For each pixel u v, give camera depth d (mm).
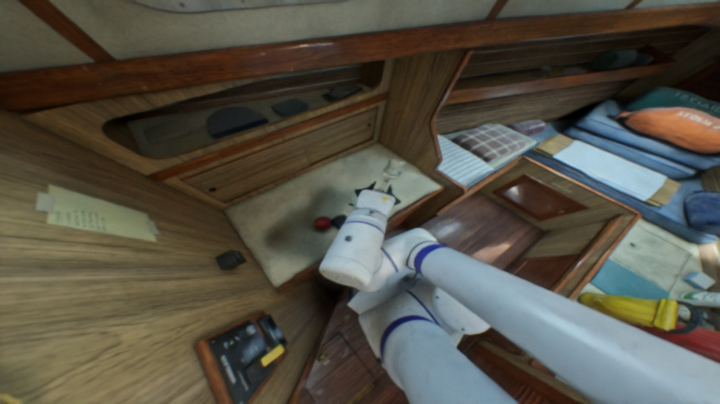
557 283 977
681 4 539
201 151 561
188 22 298
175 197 579
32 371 153
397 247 449
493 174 1286
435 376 267
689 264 1008
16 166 263
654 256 1031
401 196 894
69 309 198
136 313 247
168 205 512
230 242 662
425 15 398
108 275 254
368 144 1074
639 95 1289
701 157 1083
